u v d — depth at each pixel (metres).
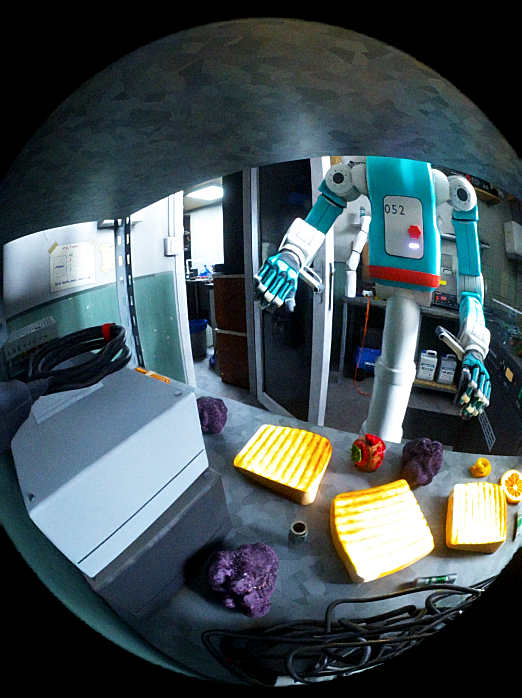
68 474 0.075
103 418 0.121
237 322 2.218
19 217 0.147
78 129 0.076
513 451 0.384
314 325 1.340
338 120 0.146
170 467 0.137
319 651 0.071
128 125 0.114
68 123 0.057
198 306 5.147
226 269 2.124
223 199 1.909
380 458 0.262
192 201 3.881
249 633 0.093
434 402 1.940
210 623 0.103
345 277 2.602
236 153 0.236
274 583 0.136
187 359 1.305
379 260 0.464
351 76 0.074
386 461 0.283
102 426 0.114
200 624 0.100
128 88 0.062
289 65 0.073
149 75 0.057
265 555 0.152
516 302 1.482
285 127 0.172
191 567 0.146
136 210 0.423
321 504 0.236
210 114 0.137
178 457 0.144
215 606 0.122
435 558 0.130
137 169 0.220
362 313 2.631
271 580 0.135
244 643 0.085
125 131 0.122
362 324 2.670
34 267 0.479
